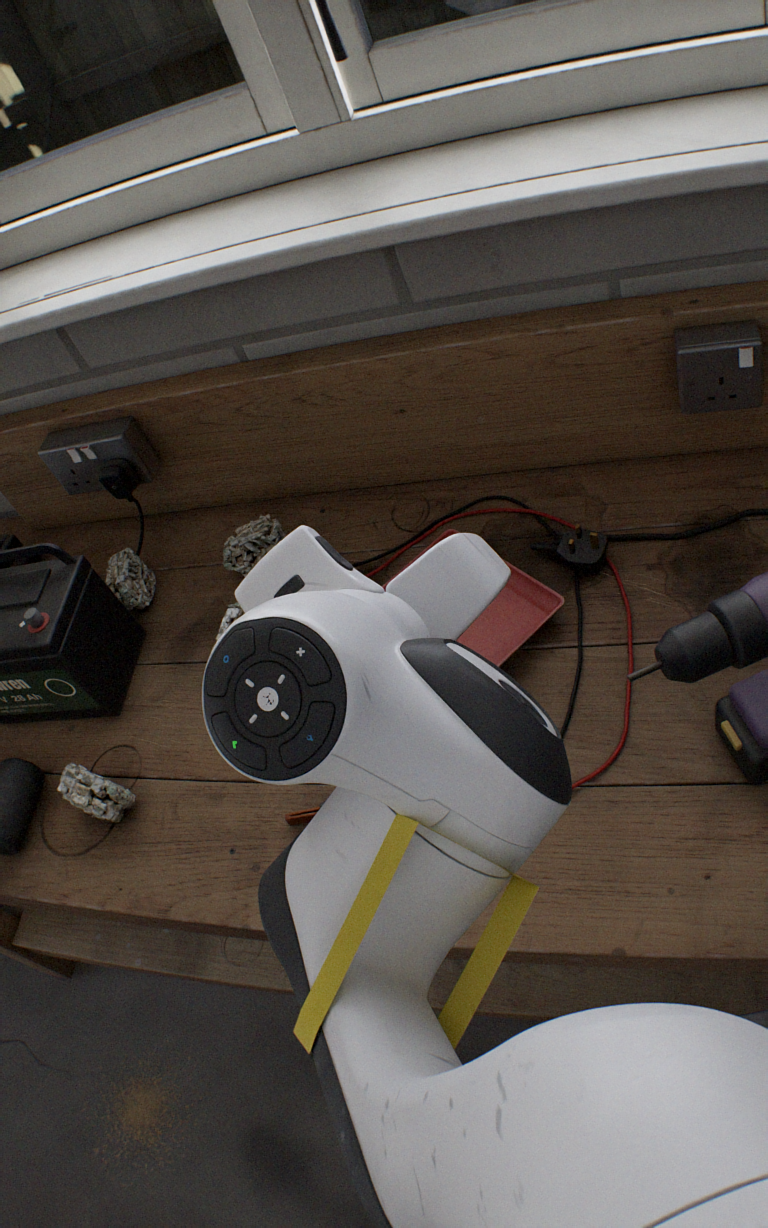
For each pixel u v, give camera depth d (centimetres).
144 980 170.0
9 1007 174.9
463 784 35.1
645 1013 19.4
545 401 92.2
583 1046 18.8
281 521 110.0
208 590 106.0
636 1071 17.3
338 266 88.3
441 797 35.2
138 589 105.3
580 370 87.9
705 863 65.5
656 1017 19.0
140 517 111.1
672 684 77.0
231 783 86.1
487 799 35.3
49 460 107.7
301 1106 143.8
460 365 90.3
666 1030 18.4
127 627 100.7
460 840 35.6
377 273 88.2
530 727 36.6
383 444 101.8
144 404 102.8
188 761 89.7
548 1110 17.7
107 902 81.4
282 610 35.4
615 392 89.4
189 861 81.6
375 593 47.6
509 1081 19.6
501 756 35.5
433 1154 20.6
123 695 98.0
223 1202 135.9
